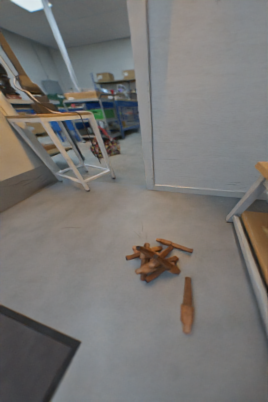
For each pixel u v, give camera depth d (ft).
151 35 1.534
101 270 1.886
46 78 14.725
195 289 1.644
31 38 11.859
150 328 1.369
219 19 1.355
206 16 1.357
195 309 1.482
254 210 2.812
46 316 1.484
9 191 3.150
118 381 1.110
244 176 2.749
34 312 1.518
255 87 1.686
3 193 3.050
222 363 1.165
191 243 2.198
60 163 5.932
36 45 13.309
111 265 1.941
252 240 1.829
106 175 4.635
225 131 2.160
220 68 1.622
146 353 1.230
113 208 3.064
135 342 1.291
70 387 1.095
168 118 2.190
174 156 2.733
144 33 1.507
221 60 1.569
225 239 2.236
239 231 2.019
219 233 2.346
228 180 2.917
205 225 2.516
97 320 1.438
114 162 5.750
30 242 2.348
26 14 8.981
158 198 3.329
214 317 1.420
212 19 1.364
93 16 9.476
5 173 3.017
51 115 2.319
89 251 2.150
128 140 9.694
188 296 1.523
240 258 1.951
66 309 1.529
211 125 2.135
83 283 1.753
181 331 1.342
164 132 2.387
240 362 1.166
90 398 1.049
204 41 1.486
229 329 1.340
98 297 1.615
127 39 12.565
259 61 1.514
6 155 2.973
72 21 9.891
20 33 11.050
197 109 2.005
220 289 1.633
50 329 1.389
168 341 1.288
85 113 2.751
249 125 2.023
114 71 14.638
